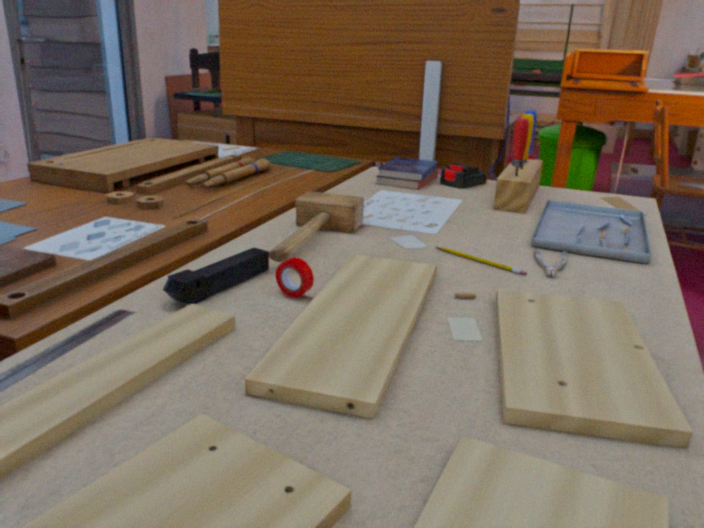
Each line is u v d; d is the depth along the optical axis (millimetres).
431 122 1713
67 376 615
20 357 682
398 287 859
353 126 1870
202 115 4168
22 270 888
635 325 808
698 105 3221
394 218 1241
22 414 553
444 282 928
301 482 481
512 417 591
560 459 545
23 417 549
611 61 3856
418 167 1526
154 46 4252
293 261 841
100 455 531
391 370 656
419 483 510
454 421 594
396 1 1667
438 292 892
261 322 782
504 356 682
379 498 492
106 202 1287
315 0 1751
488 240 1128
